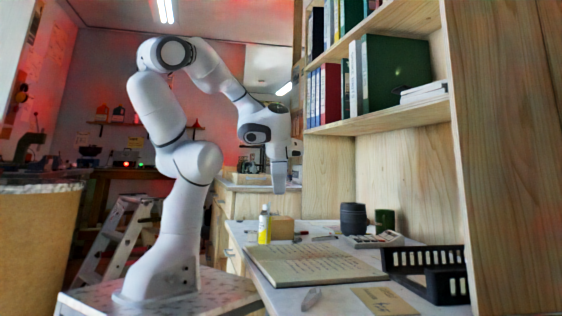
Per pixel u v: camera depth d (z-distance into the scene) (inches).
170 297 36.84
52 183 69.94
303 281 34.09
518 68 36.55
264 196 73.98
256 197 73.55
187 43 43.33
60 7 183.20
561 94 36.70
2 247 61.25
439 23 53.88
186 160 41.66
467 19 36.84
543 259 30.92
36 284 63.74
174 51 40.77
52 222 67.12
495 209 31.24
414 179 58.03
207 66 45.29
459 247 41.38
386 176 66.40
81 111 199.35
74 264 149.87
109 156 192.30
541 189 32.95
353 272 37.12
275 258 41.74
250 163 84.30
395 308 29.16
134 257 162.23
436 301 30.05
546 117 35.55
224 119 216.98
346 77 64.54
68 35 198.03
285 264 39.40
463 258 41.05
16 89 146.47
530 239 31.19
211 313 34.96
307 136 78.61
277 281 33.73
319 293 31.10
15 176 106.50
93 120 199.47
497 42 36.90
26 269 62.75
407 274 38.01
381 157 68.96
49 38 174.32
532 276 30.22
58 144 191.89
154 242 113.74
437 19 52.43
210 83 45.77
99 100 203.28
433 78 56.31
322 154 78.21
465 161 31.93
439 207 51.51
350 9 65.28
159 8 176.52
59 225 68.39
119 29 211.74
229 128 216.10
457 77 34.41
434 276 30.53
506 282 29.51
